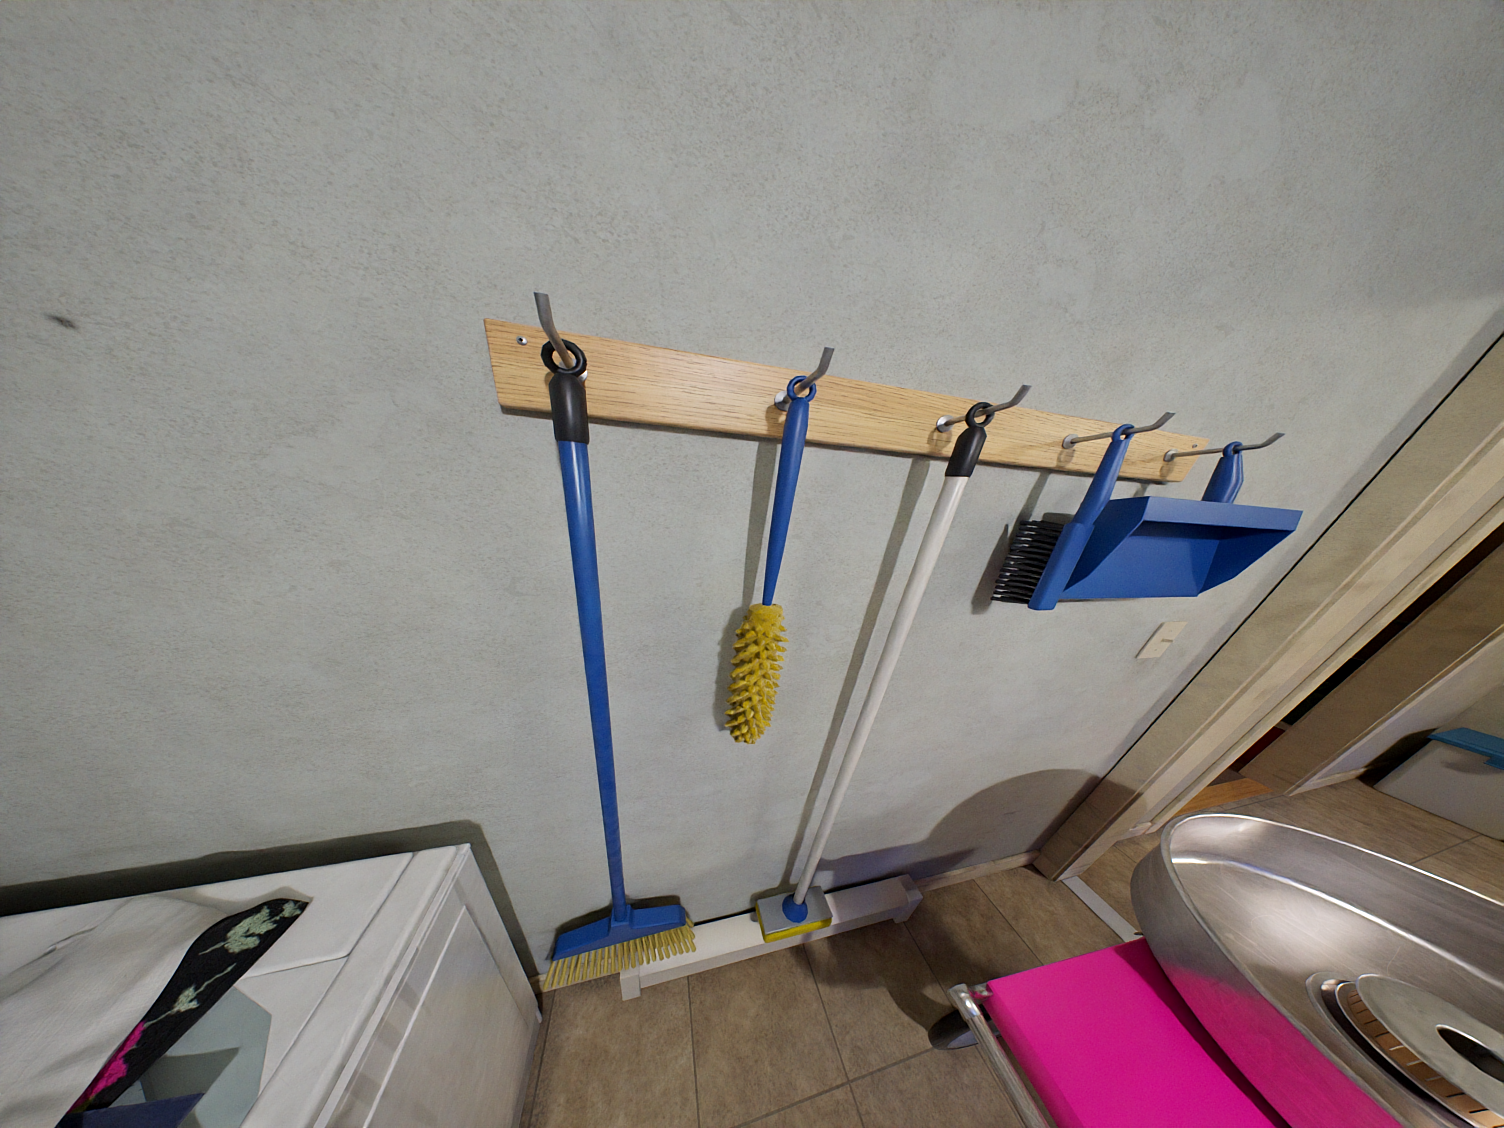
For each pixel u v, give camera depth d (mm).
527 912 663
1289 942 506
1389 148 365
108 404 248
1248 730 1088
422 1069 353
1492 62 348
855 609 495
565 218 256
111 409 250
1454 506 593
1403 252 426
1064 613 606
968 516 463
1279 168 350
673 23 227
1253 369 456
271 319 247
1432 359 521
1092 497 395
